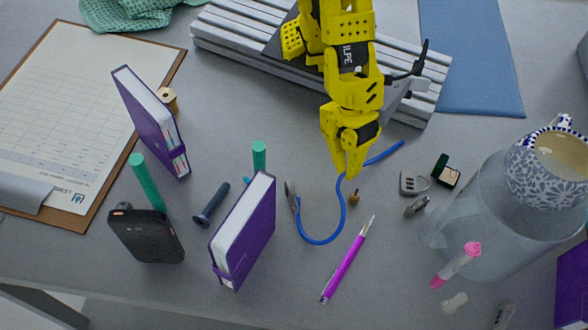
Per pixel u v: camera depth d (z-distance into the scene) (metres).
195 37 0.694
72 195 0.559
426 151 0.626
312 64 0.593
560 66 0.726
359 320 0.501
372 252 0.543
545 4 0.806
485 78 0.700
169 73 0.674
